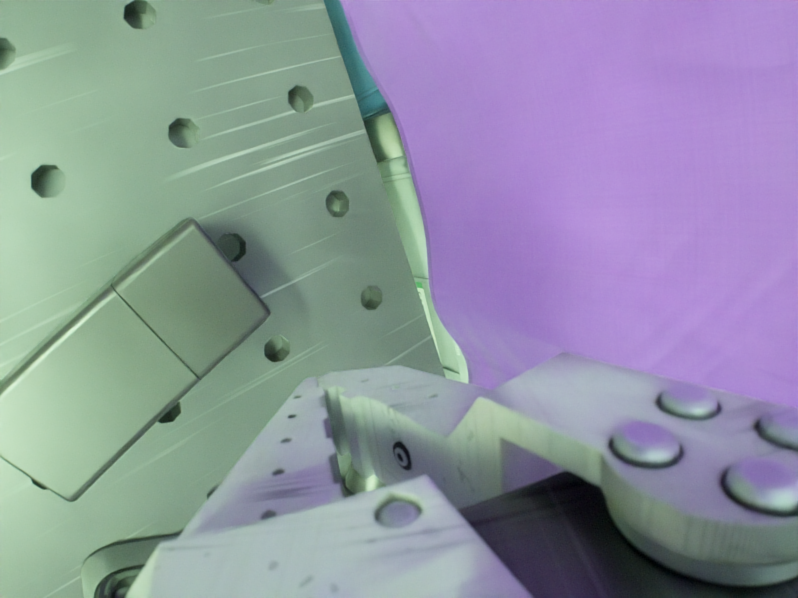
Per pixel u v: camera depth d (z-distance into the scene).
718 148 0.105
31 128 0.132
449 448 0.060
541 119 0.149
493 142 0.171
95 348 0.119
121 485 0.163
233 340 0.142
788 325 0.101
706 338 0.122
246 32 0.169
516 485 0.052
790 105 0.087
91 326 0.118
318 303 0.204
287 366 0.199
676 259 0.125
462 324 0.229
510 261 0.185
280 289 0.193
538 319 0.179
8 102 0.126
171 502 0.176
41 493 0.146
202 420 0.180
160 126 0.157
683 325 0.127
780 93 0.088
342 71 0.195
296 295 0.197
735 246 0.109
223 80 0.167
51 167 0.143
